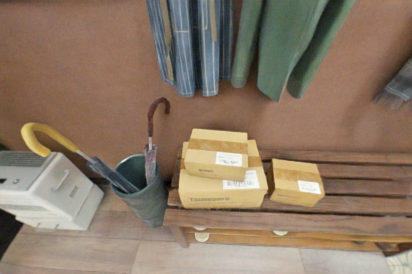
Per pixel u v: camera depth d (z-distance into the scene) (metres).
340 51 0.523
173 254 0.940
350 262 0.896
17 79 0.653
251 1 0.358
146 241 0.986
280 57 0.391
